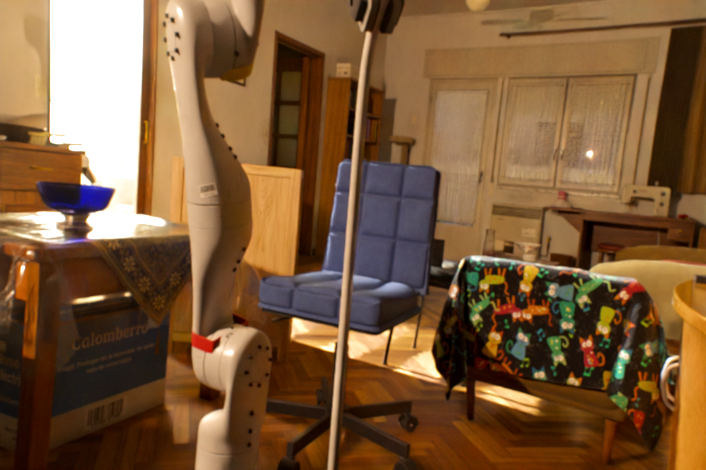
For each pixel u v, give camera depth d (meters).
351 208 0.420
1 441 1.964
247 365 0.864
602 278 2.171
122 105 5.597
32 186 3.418
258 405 0.899
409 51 7.867
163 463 1.908
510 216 7.129
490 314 2.343
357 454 2.072
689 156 6.285
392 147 8.026
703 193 6.205
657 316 2.707
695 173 6.266
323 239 6.866
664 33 6.485
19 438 1.775
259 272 2.936
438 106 7.694
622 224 6.652
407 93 7.896
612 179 6.706
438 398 2.687
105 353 2.087
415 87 7.838
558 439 2.407
